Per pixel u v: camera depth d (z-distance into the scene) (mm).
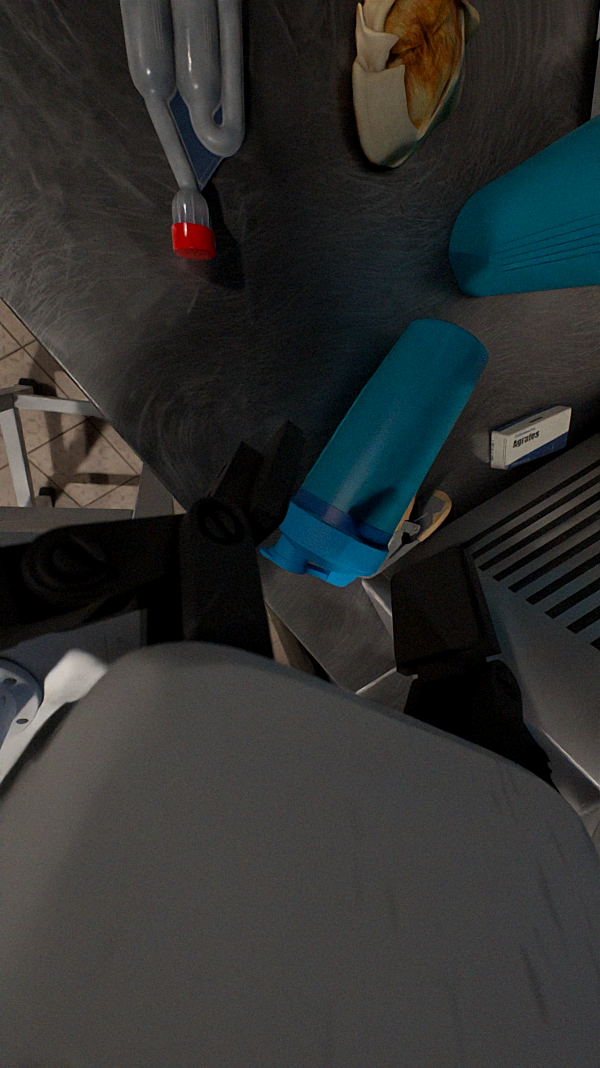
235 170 182
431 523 306
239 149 179
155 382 218
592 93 220
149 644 62
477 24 176
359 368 257
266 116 176
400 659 107
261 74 169
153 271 191
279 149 184
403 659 107
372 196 208
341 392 261
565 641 228
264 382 239
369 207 210
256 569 58
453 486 349
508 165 224
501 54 195
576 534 283
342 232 212
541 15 193
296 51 169
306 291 221
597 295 295
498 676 90
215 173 180
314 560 239
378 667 469
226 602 51
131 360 208
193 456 248
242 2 156
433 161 209
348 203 206
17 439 769
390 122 183
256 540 72
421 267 237
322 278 220
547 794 62
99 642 300
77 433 977
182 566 54
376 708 50
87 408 784
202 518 59
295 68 172
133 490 1105
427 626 106
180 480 253
